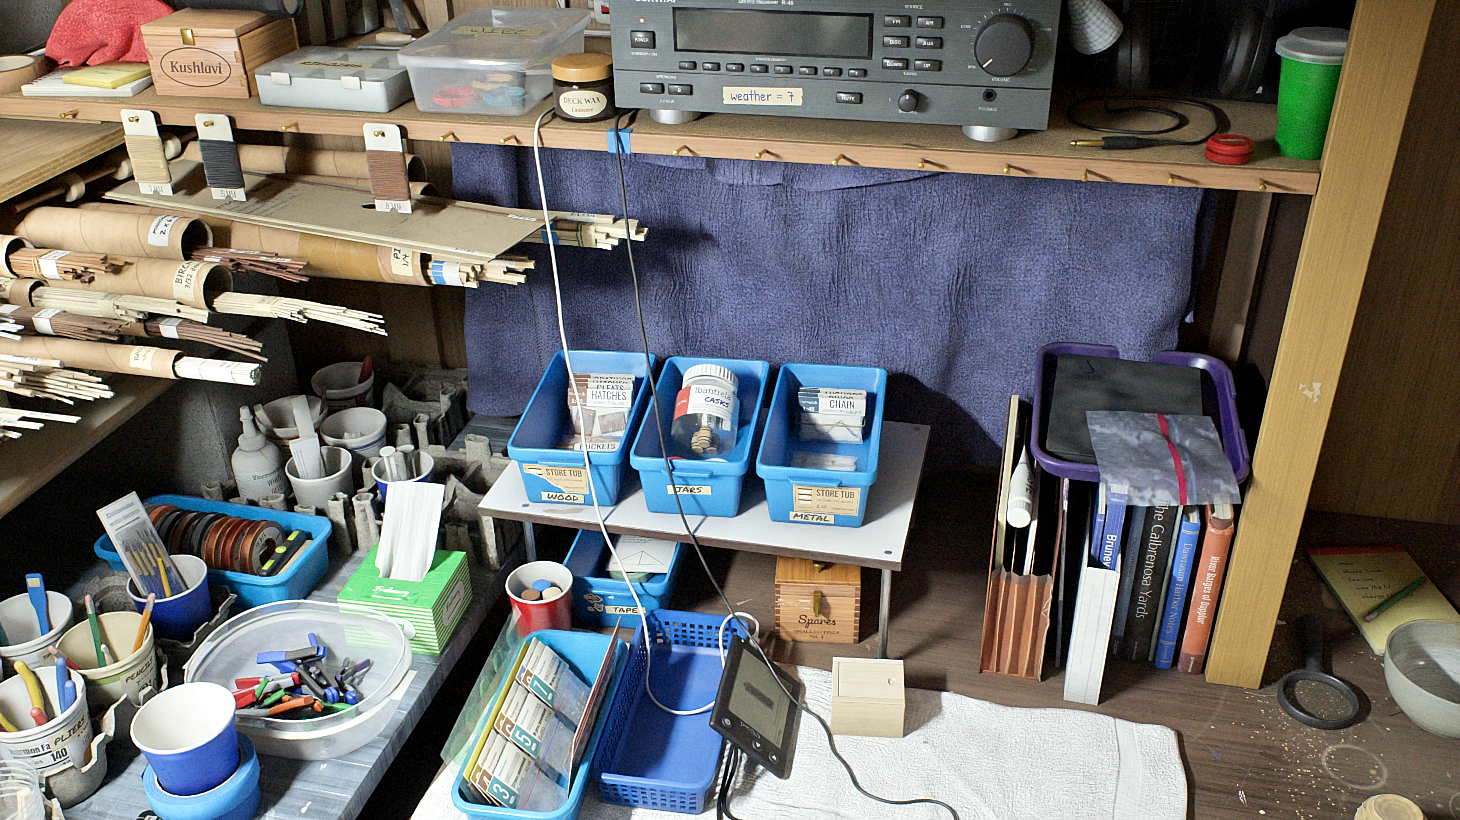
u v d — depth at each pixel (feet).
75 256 4.194
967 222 4.983
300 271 4.654
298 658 4.493
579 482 4.777
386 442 5.765
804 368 5.230
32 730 3.886
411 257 4.486
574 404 5.258
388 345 6.504
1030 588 4.594
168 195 4.897
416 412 6.114
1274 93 4.265
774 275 5.295
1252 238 5.075
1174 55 4.414
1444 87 4.706
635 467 4.647
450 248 4.343
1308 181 3.739
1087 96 4.451
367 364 5.923
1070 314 5.081
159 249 4.385
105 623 4.425
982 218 4.967
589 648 4.673
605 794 4.225
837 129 4.188
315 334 6.587
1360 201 3.727
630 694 4.637
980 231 4.996
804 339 5.407
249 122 4.545
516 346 5.878
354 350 6.575
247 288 5.540
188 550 4.967
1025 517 4.445
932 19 3.856
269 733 4.136
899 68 3.955
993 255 5.042
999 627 4.682
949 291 5.118
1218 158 3.809
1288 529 4.323
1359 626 4.962
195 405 5.413
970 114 3.986
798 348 5.441
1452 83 4.693
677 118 4.261
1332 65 3.647
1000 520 4.493
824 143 4.062
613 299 5.592
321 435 5.499
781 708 4.546
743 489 4.926
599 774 4.152
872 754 4.435
